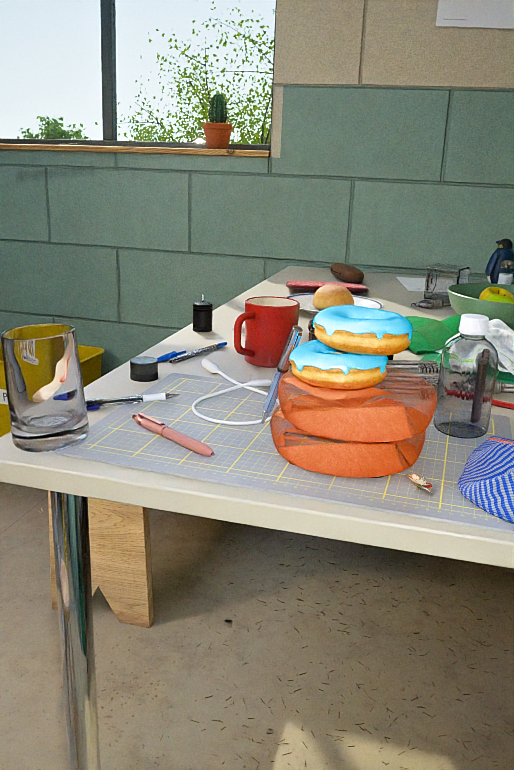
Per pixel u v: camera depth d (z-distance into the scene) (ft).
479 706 4.508
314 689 4.619
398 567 6.091
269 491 2.070
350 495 2.049
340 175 6.513
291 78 6.383
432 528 1.898
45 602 5.418
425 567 6.105
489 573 6.041
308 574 5.940
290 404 2.186
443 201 6.334
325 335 2.163
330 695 4.570
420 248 6.507
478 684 4.707
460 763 4.056
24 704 4.382
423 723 4.354
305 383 2.260
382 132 6.305
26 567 5.873
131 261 7.328
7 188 7.474
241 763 4.012
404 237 6.517
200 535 6.500
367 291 5.518
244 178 6.762
